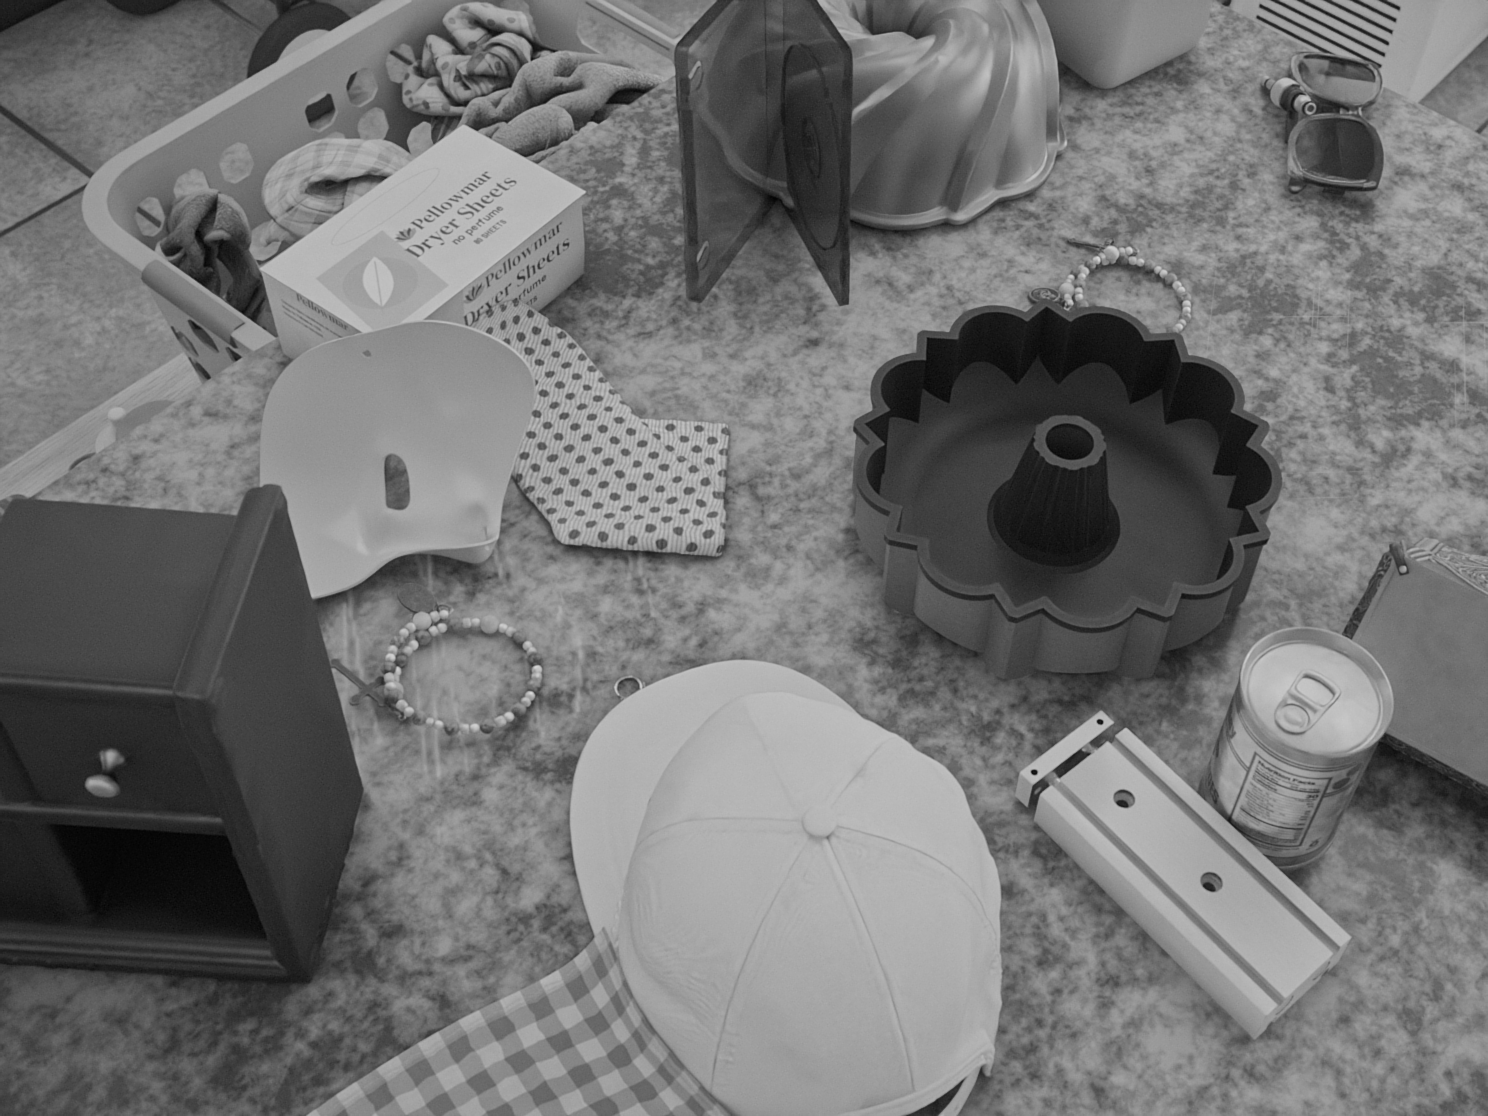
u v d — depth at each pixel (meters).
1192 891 0.909
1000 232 1.242
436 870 0.917
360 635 1.002
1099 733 0.966
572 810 0.933
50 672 0.726
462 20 1.681
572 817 0.931
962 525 1.076
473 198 1.124
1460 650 0.957
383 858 0.919
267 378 1.113
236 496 1.055
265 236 1.442
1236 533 1.076
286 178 1.439
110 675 0.727
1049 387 1.143
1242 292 1.222
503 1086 0.850
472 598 1.022
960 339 1.102
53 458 1.620
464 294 1.087
